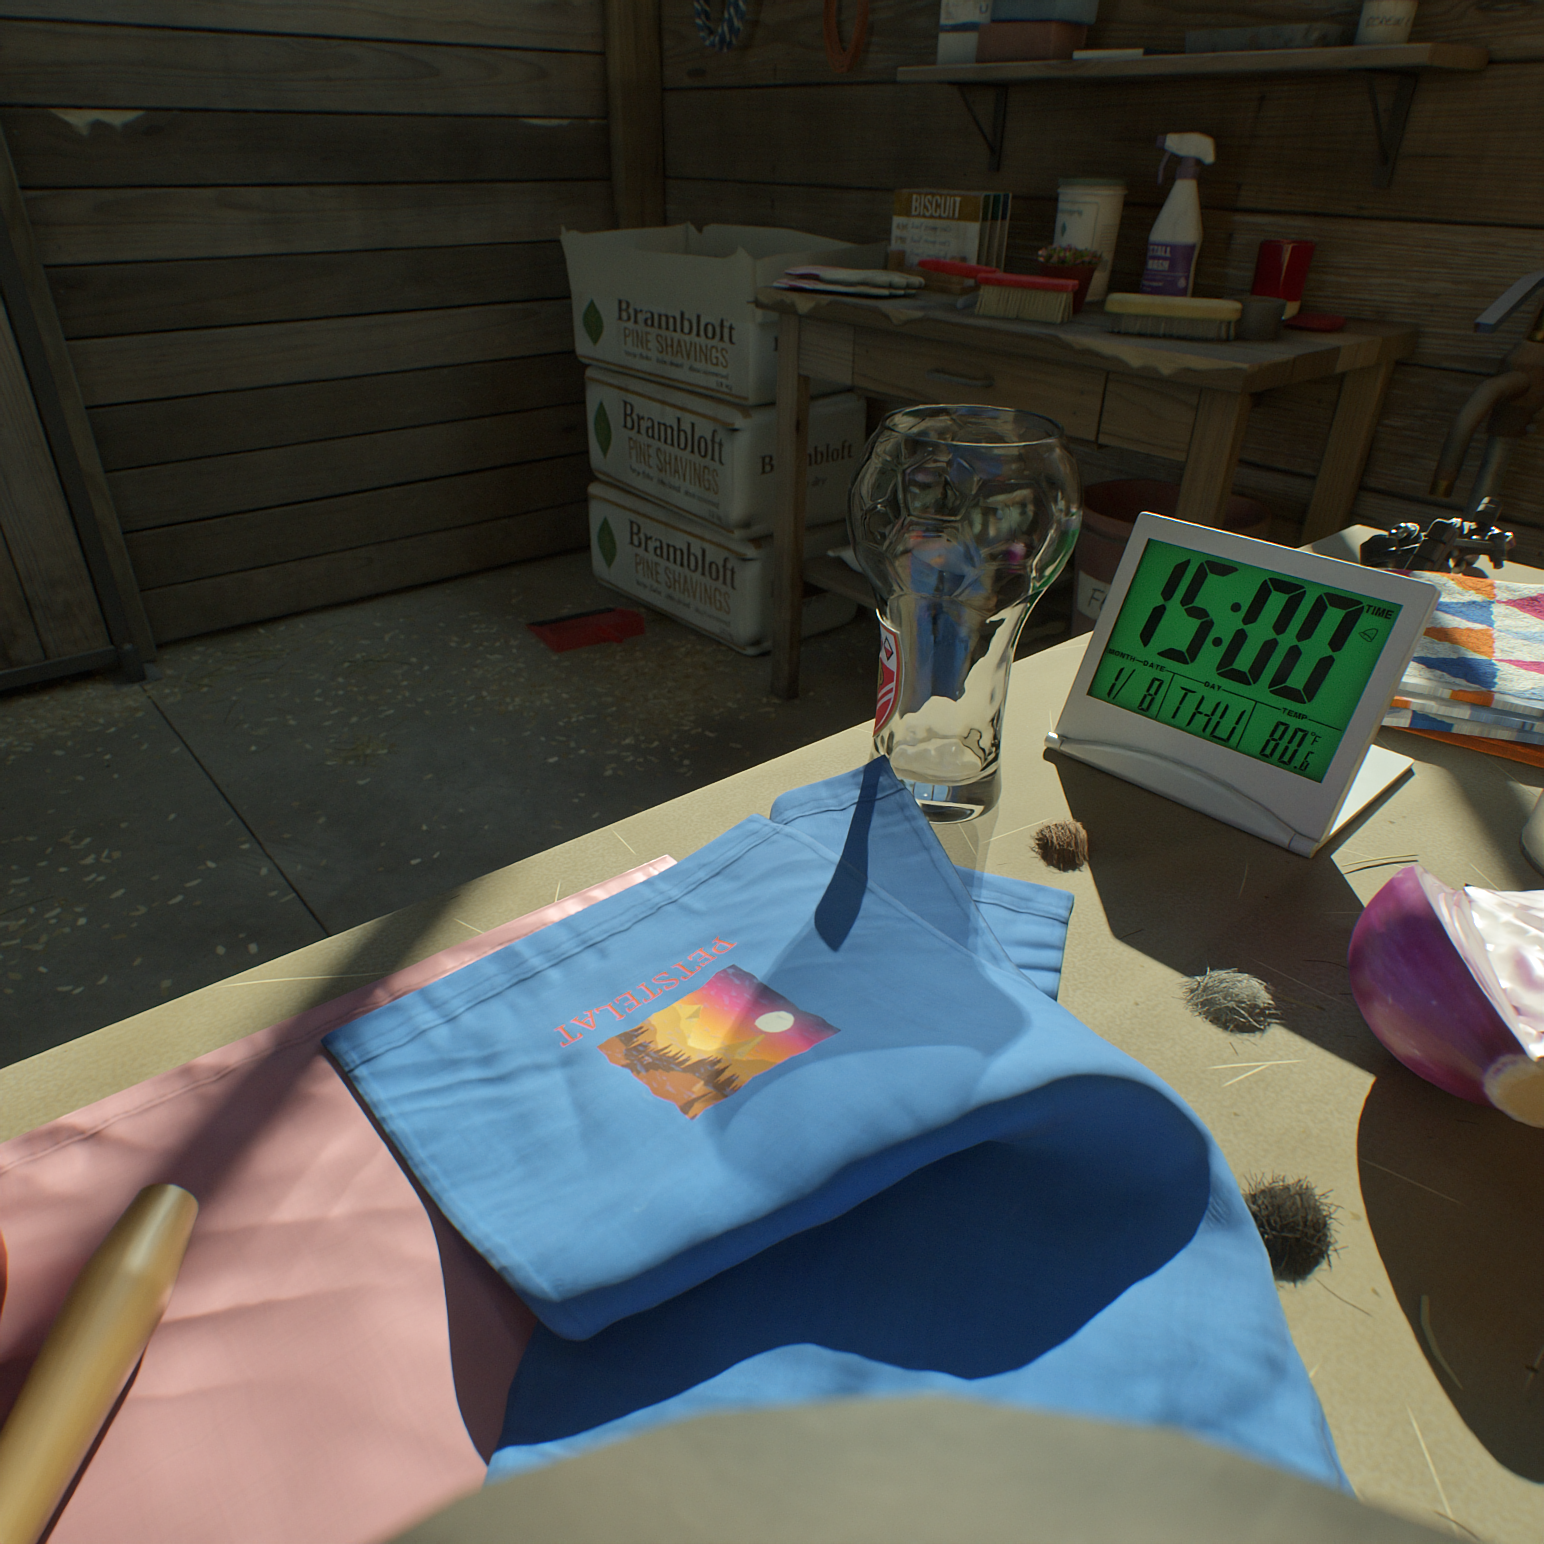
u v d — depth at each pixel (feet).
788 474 7.259
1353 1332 0.791
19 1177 0.891
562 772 7.157
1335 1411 0.741
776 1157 0.798
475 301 9.176
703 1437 0.199
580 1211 0.807
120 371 7.767
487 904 1.218
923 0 7.113
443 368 9.248
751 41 8.372
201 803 6.781
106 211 7.349
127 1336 0.723
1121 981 1.118
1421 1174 0.913
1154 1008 1.084
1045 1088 0.823
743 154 8.822
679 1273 0.751
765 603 8.481
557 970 1.104
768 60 8.300
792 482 7.257
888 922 1.133
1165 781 1.418
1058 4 5.910
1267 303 5.067
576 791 6.953
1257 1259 0.788
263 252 8.033
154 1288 0.752
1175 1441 0.199
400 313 8.844
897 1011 0.982
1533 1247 0.853
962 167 7.285
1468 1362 0.772
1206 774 1.401
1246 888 1.259
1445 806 1.420
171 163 7.472
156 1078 0.986
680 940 1.138
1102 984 1.113
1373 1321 0.798
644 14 8.956
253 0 7.403
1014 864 1.296
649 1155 0.848
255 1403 0.734
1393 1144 0.940
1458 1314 0.804
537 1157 0.886
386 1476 0.695
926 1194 0.846
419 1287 0.809
